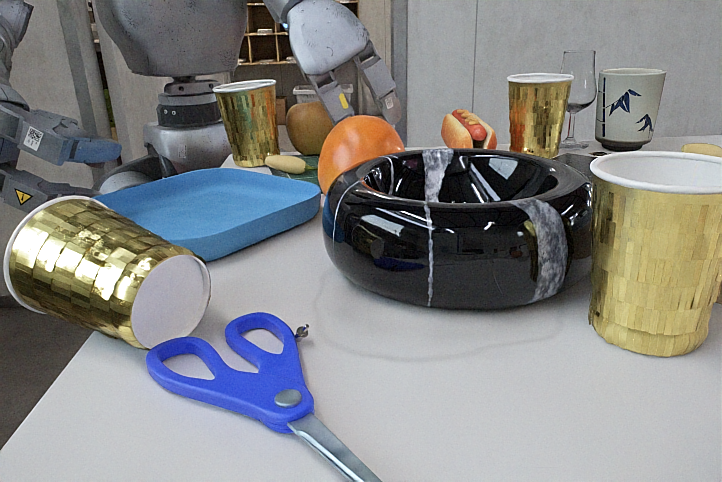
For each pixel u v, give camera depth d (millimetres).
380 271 364
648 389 292
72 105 1811
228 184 630
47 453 261
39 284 332
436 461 249
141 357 331
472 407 281
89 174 1889
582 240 363
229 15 836
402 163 478
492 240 340
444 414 277
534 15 1768
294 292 402
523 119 710
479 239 340
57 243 330
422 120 1866
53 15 1721
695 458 248
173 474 246
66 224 338
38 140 497
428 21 1762
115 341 348
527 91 694
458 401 286
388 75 674
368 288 382
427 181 483
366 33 662
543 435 262
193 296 349
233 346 328
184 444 263
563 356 320
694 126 1908
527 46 1799
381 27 5256
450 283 347
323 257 458
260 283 417
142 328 322
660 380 298
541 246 346
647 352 316
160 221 543
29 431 276
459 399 287
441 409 280
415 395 291
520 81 694
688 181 337
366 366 316
